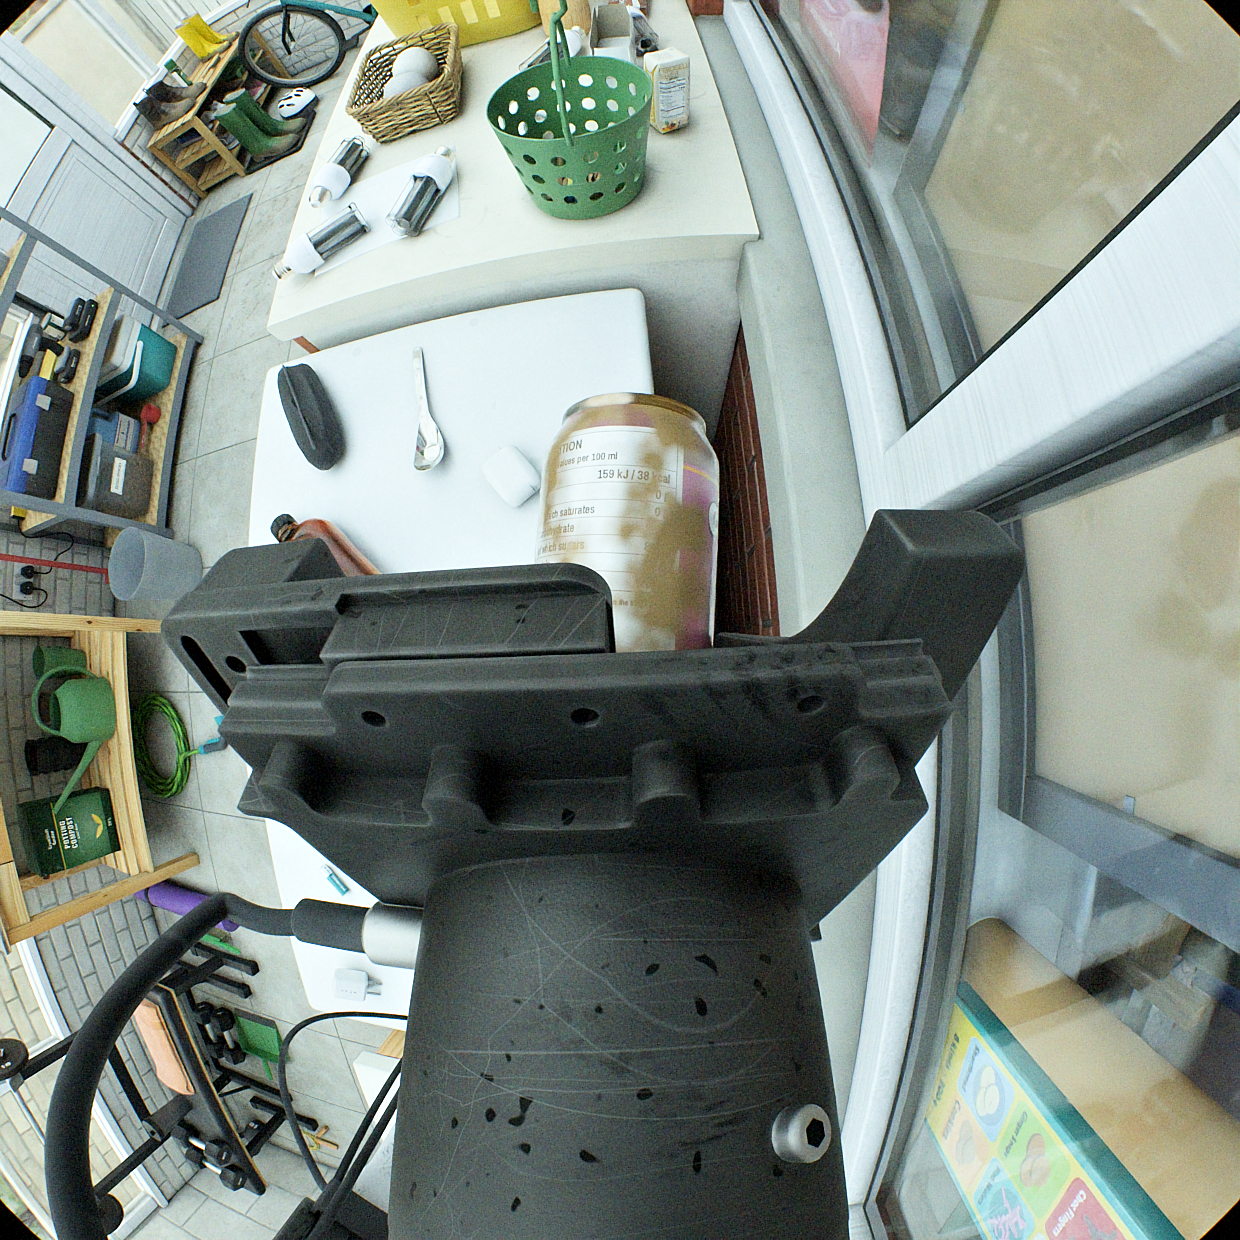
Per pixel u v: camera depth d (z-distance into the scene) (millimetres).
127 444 1418
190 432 1540
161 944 50
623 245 459
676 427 160
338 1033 1376
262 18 1084
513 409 515
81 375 1058
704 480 165
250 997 1416
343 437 534
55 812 979
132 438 1439
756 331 472
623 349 507
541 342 516
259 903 1422
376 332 564
